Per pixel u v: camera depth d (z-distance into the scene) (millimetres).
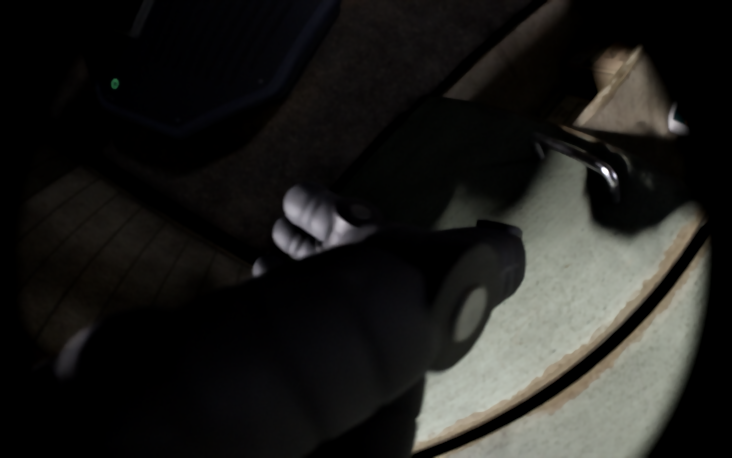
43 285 226
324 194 70
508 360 160
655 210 101
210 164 610
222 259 674
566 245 161
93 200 412
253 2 241
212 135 564
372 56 515
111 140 474
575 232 158
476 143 306
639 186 116
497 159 263
